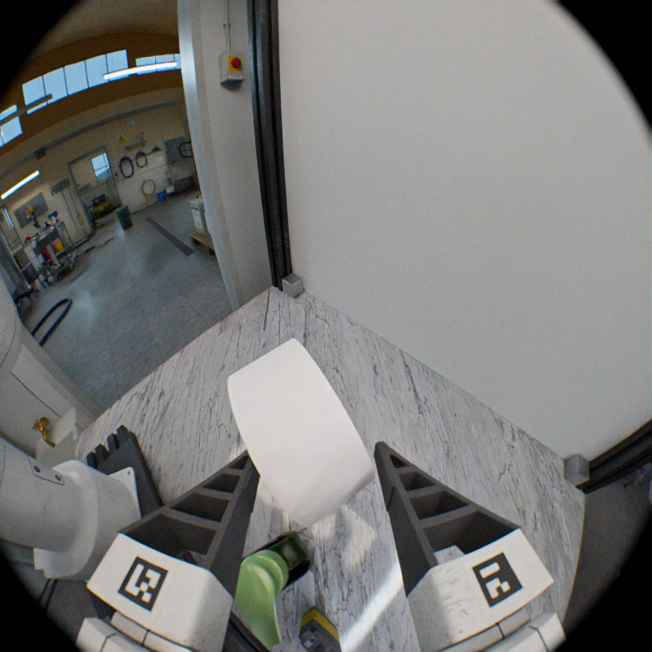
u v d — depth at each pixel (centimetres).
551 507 16.2
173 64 215.6
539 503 17.5
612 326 11.0
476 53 9.8
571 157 9.1
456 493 6.3
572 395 17.6
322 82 22.6
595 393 14.4
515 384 25.1
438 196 22.5
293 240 46.5
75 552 6.7
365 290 39.6
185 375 36.4
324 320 46.2
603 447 13.6
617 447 10.9
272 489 8.1
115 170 380.1
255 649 9.4
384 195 27.6
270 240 46.0
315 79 22.8
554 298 16.7
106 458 20.9
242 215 108.2
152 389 33.7
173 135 462.5
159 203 498.8
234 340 42.5
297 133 30.7
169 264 215.6
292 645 10.7
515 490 20.2
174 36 269.7
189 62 49.0
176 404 32.2
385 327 40.5
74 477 11.6
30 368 41.2
